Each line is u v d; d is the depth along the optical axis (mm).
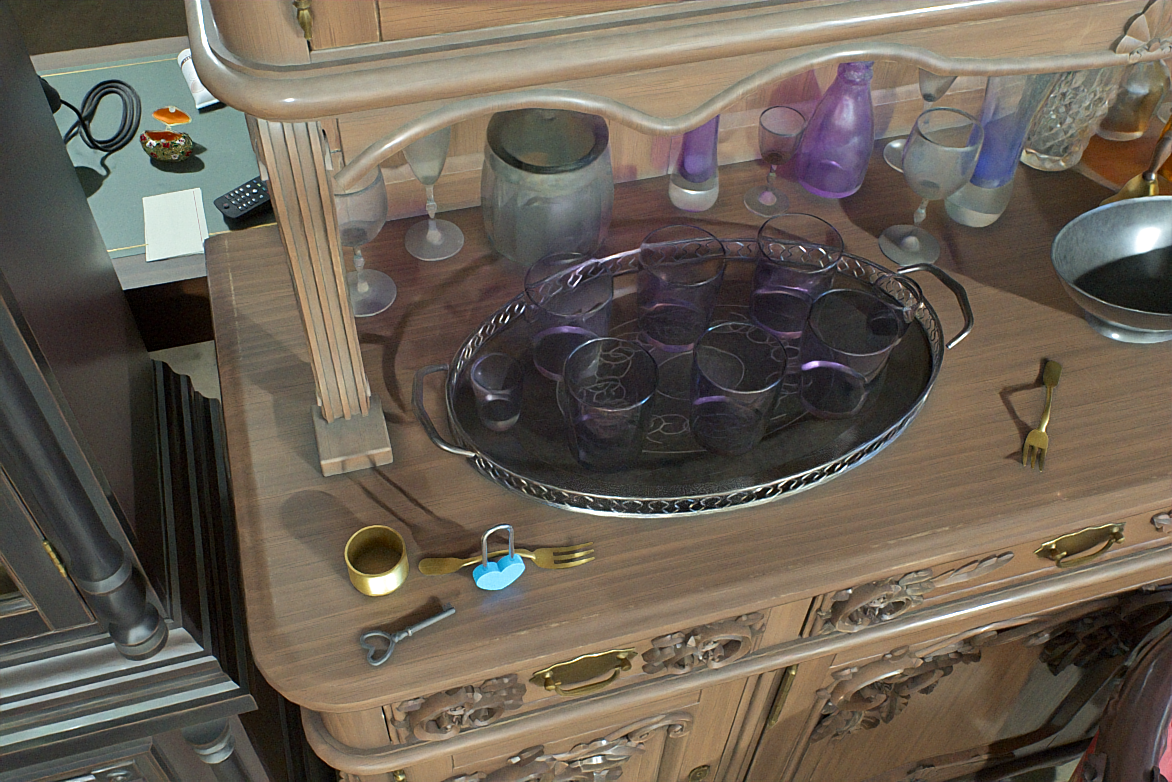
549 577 907
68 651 1041
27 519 900
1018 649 1254
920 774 1497
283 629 870
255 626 874
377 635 870
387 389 1023
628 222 1174
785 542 935
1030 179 1239
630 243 1154
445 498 951
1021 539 953
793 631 1040
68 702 1061
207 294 1496
